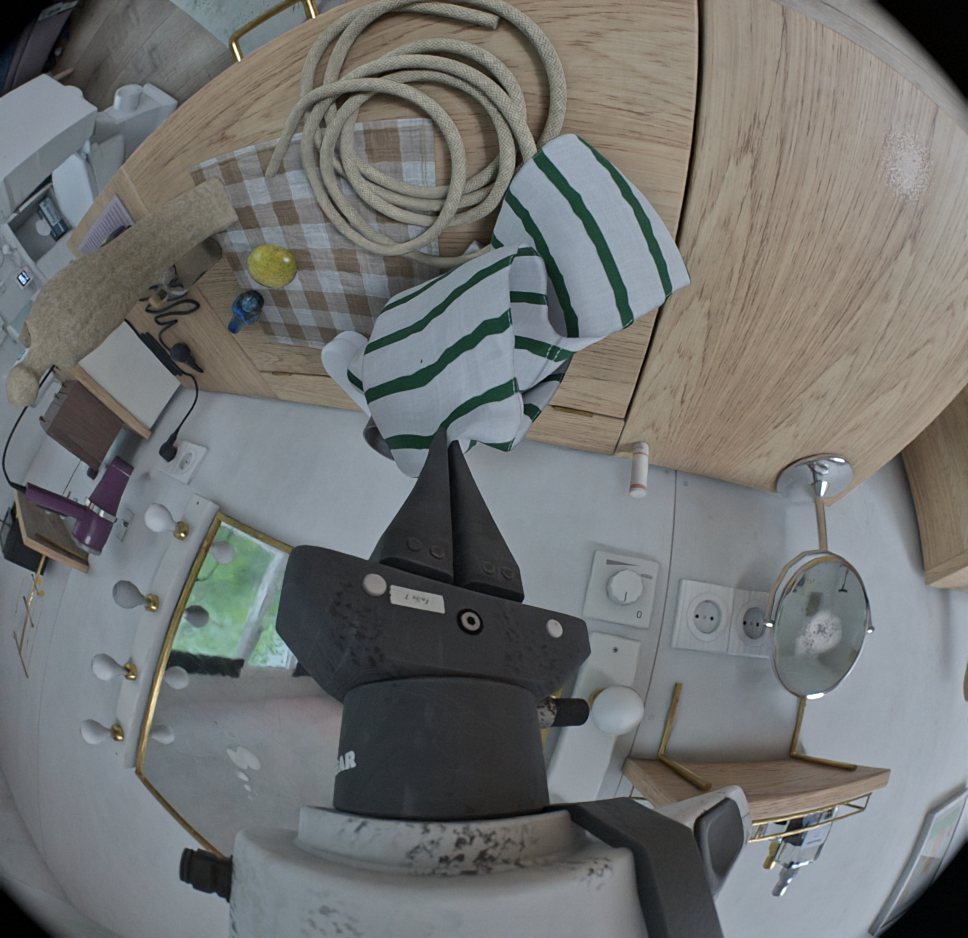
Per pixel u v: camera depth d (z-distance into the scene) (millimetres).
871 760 134
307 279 314
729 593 322
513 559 115
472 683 63
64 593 466
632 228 155
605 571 367
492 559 109
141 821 215
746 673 278
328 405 548
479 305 164
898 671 182
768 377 235
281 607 74
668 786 174
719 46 53
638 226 154
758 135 90
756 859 135
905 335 115
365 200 205
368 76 122
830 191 88
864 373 169
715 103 88
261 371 519
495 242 211
